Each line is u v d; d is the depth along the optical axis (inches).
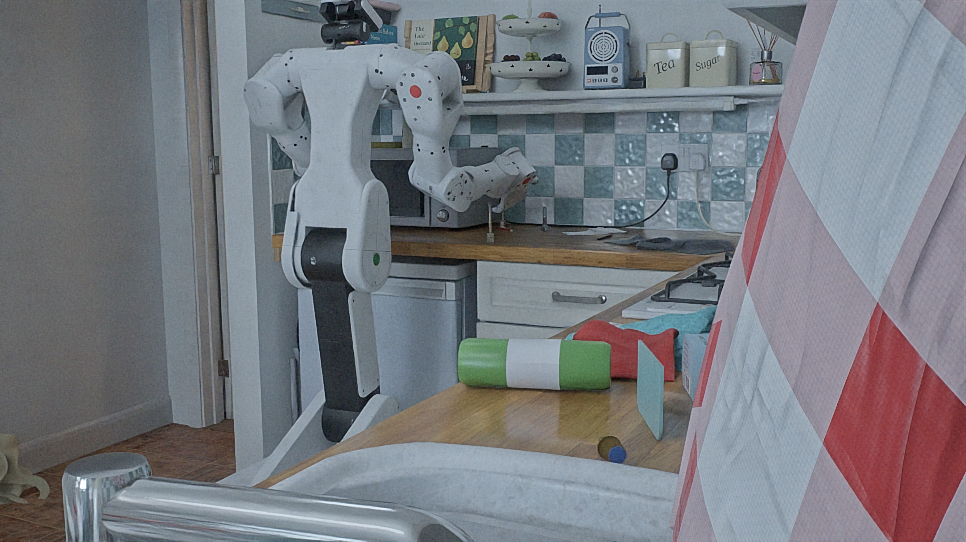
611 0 116.25
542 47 121.02
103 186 144.63
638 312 59.75
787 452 4.29
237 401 115.21
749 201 111.89
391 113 131.86
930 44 3.74
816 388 4.15
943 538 3.61
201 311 154.45
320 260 87.16
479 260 102.64
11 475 126.04
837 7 4.31
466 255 102.15
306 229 88.80
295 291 118.31
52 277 137.34
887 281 3.85
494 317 102.53
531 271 99.86
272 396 115.43
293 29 115.00
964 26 3.61
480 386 44.04
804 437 4.19
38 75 133.34
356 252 85.14
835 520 4.01
